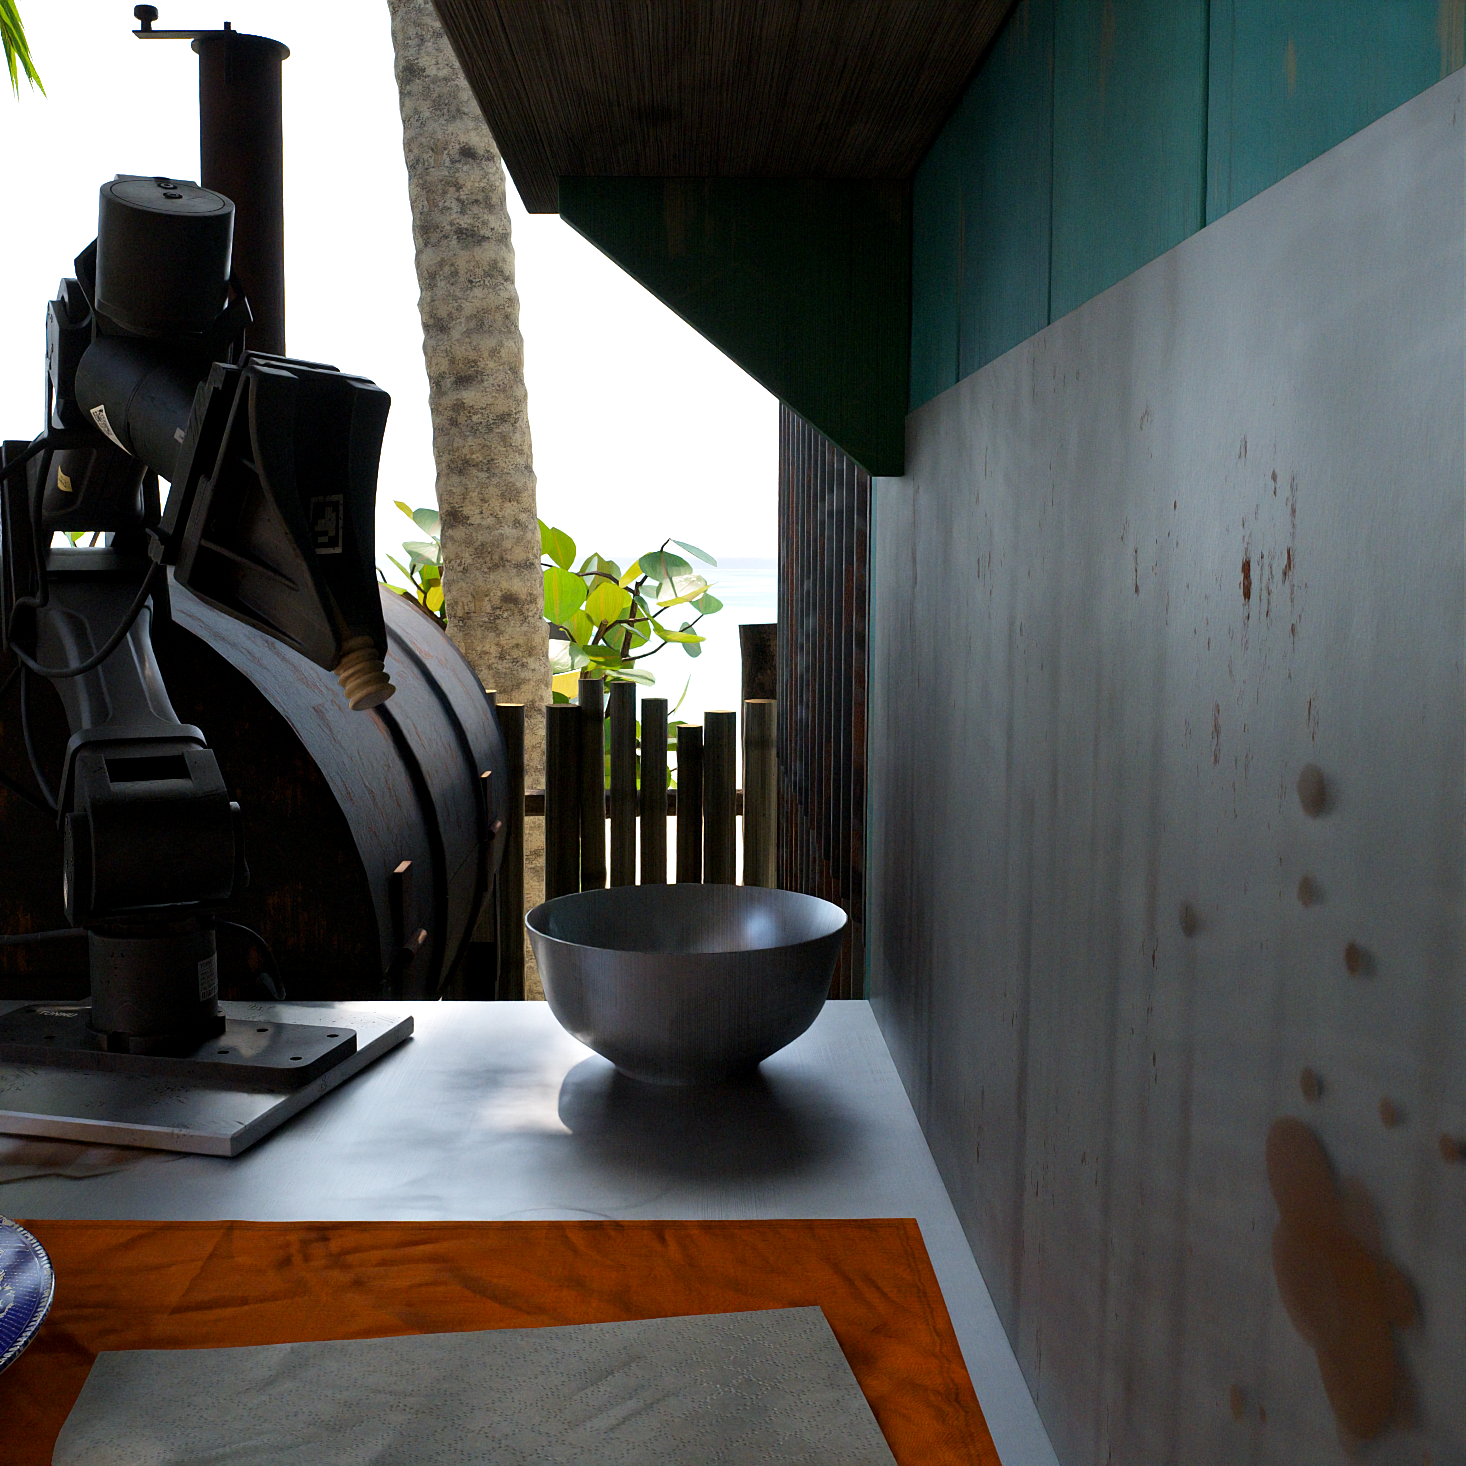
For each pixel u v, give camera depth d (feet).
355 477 2.271
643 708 6.862
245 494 2.226
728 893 3.086
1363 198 0.872
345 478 2.269
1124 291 1.356
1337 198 0.907
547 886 6.937
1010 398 1.836
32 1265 1.837
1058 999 1.599
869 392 2.712
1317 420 0.940
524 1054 2.898
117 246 2.260
